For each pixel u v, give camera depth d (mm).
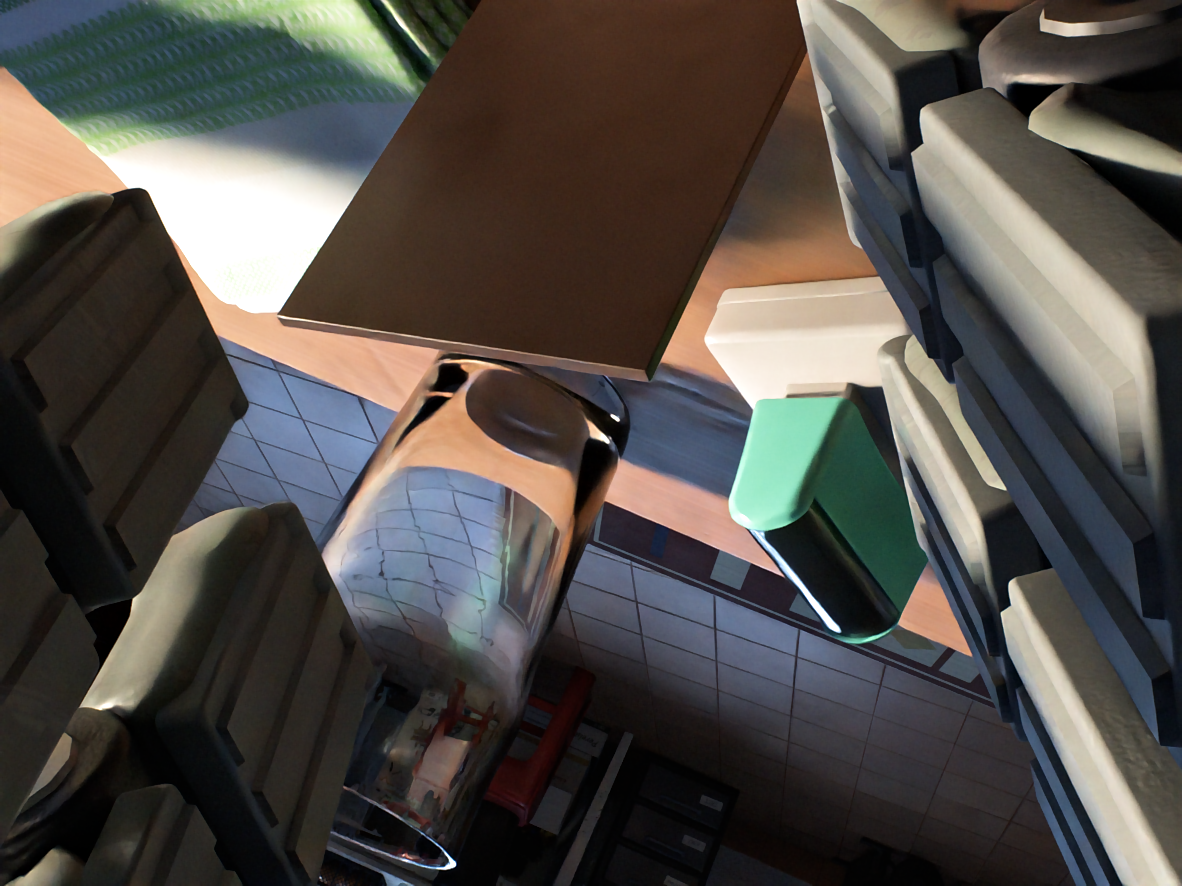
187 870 81
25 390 78
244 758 92
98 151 421
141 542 86
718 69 233
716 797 4208
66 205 94
